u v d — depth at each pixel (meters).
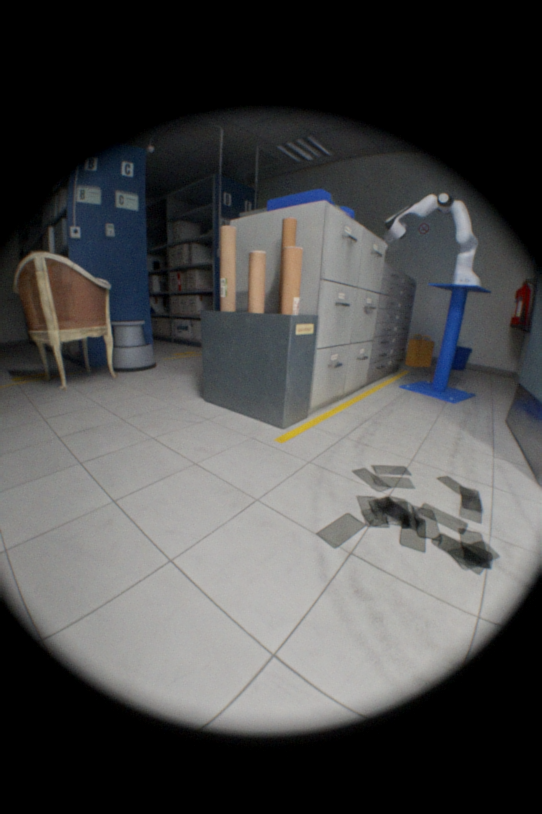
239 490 0.867
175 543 0.659
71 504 0.758
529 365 1.269
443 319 3.231
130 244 2.375
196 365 2.652
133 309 2.593
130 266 2.442
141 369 2.349
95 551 0.614
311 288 1.271
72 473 0.903
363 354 1.841
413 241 3.176
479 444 1.232
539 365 1.125
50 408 1.465
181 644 0.441
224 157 3.457
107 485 0.856
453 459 1.093
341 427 1.366
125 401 1.612
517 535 0.679
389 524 0.743
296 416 1.369
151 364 2.448
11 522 0.661
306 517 0.764
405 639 0.451
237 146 3.149
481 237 2.679
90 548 0.620
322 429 1.335
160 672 0.392
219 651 0.435
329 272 1.242
